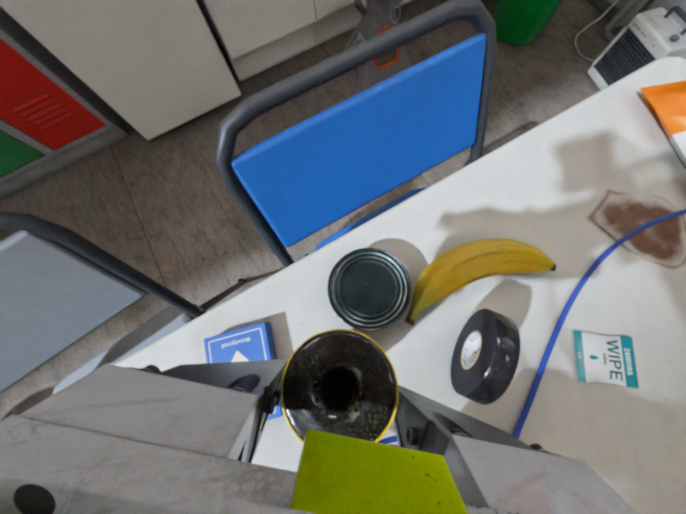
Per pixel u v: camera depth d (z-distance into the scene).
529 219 0.305
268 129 1.248
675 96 0.307
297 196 0.389
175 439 0.053
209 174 1.197
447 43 1.342
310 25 1.275
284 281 0.298
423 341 0.275
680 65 0.353
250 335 0.265
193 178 1.195
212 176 1.194
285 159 0.346
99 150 1.257
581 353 0.264
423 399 0.116
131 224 1.148
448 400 0.260
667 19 1.001
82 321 0.403
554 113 1.209
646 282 0.281
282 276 0.299
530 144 0.330
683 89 0.319
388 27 1.106
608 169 0.317
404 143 0.412
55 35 0.787
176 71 1.032
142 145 1.254
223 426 0.059
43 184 1.221
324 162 0.373
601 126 0.333
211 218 1.140
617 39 1.102
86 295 0.384
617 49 1.113
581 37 1.319
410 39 0.320
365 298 0.260
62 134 1.107
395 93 0.354
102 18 0.808
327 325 0.283
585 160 0.322
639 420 0.249
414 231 0.307
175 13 0.887
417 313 0.261
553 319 0.276
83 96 1.056
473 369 0.215
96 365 0.559
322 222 0.441
